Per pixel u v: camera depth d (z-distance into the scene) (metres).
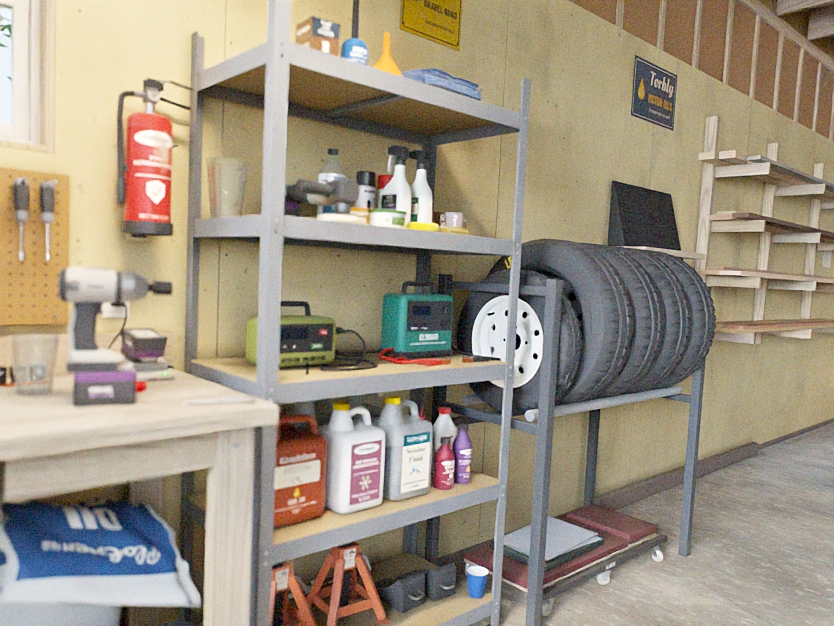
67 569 1.357
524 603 2.432
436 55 2.434
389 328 2.138
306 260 2.136
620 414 3.532
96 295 1.318
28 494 1.153
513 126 2.064
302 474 1.734
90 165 1.681
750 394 4.705
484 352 2.466
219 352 1.961
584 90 3.065
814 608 2.501
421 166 2.070
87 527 1.436
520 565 2.477
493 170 2.695
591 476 3.267
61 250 1.632
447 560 2.719
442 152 2.496
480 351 2.467
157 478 1.821
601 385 2.341
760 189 4.511
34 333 1.629
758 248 4.575
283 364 1.786
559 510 3.225
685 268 2.769
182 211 1.850
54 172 1.628
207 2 1.846
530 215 2.879
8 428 1.131
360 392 1.747
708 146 3.889
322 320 1.862
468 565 2.620
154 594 1.476
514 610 2.378
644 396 2.703
